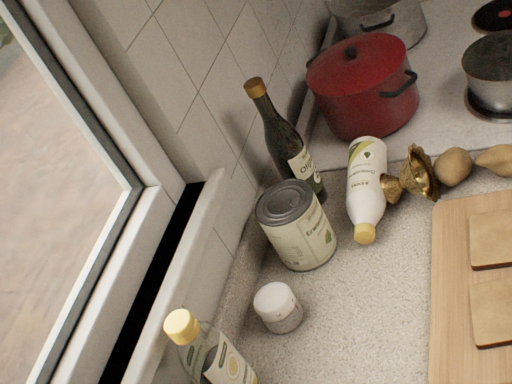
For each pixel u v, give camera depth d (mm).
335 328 926
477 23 1333
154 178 945
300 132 1269
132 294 858
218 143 1042
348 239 1048
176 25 971
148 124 941
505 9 1332
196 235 912
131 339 808
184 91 970
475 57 1106
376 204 1012
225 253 1018
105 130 895
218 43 1082
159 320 814
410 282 929
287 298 932
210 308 958
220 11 1102
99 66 854
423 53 1348
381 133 1178
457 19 1392
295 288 1018
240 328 998
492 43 1112
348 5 1362
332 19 1569
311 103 1329
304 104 1337
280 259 1081
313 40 1492
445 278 886
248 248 1054
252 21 1212
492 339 766
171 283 856
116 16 839
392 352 853
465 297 847
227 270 1017
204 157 998
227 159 1061
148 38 901
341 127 1199
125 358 787
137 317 834
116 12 840
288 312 934
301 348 925
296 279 1032
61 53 812
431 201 1029
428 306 883
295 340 941
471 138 1093
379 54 1161
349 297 958
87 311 806
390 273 958
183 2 996
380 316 908
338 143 1243
